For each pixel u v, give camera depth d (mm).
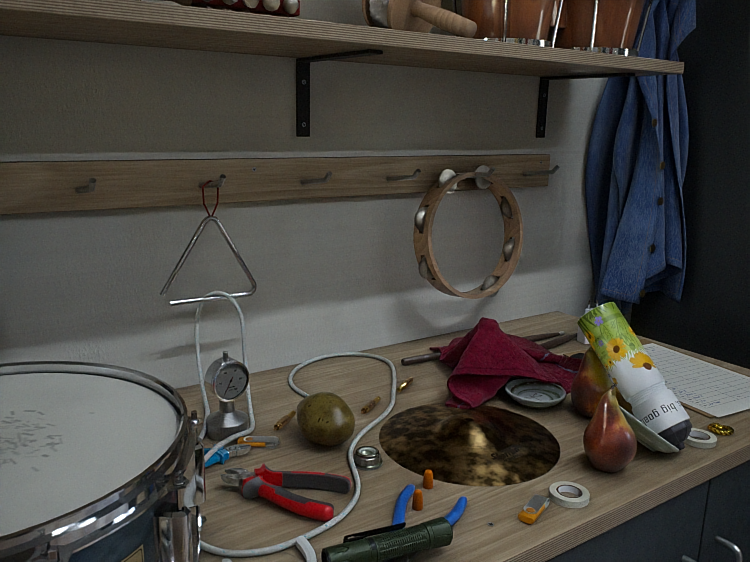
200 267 1110
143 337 1079
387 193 1265
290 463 888
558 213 1579
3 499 517
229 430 940
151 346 1090
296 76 1133
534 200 1524
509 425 986
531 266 1563
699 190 1578
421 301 1395
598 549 808
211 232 1108
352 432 921
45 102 935
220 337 1155
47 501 516
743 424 1034
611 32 1220
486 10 1119
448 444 921
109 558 525
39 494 525
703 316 1600
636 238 1518
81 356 1031
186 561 581
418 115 1296
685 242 1550
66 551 478
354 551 655
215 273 1127
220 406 954
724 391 1152
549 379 1099
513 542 731
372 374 1204
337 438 904
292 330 1233
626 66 1196
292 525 753
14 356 977
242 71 1083
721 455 935
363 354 1291
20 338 977
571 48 1229
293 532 740
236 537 729
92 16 703
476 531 749
